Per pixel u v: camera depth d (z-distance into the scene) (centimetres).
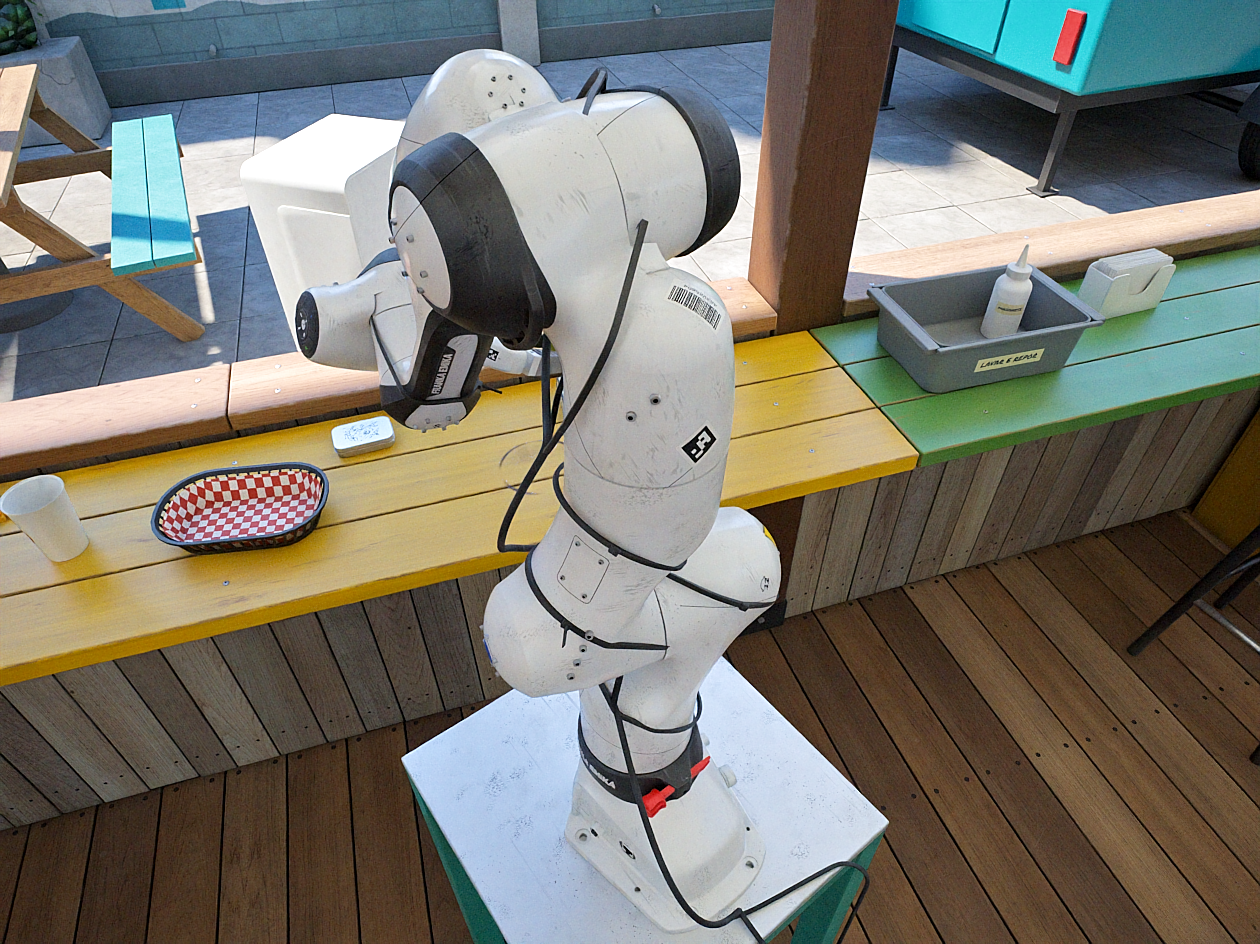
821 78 122.9
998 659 210.2
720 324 44.9
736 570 63.8
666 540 52.9
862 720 197.5
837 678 206.6
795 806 87.5
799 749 92.5
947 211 415.0
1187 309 158.4
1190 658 209.7
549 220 42.1
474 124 49.0
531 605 59.3
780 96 131.4
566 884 81.7
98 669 156.5
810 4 117.3
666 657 64.8
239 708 176.2
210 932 163.0
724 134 47.7
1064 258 164.1
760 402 137.1
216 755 183.9
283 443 130.3
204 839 177.2
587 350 44.9
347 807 182.5
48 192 447.4
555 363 103.9
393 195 43.8
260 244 395.1
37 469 126.0
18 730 160.3
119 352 324.3
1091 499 229.5
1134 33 363.3
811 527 197.3
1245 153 426.6
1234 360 145.1
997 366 137.2
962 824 178.0
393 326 78.3
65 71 480.6
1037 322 148.2
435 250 41.6
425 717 199.5
